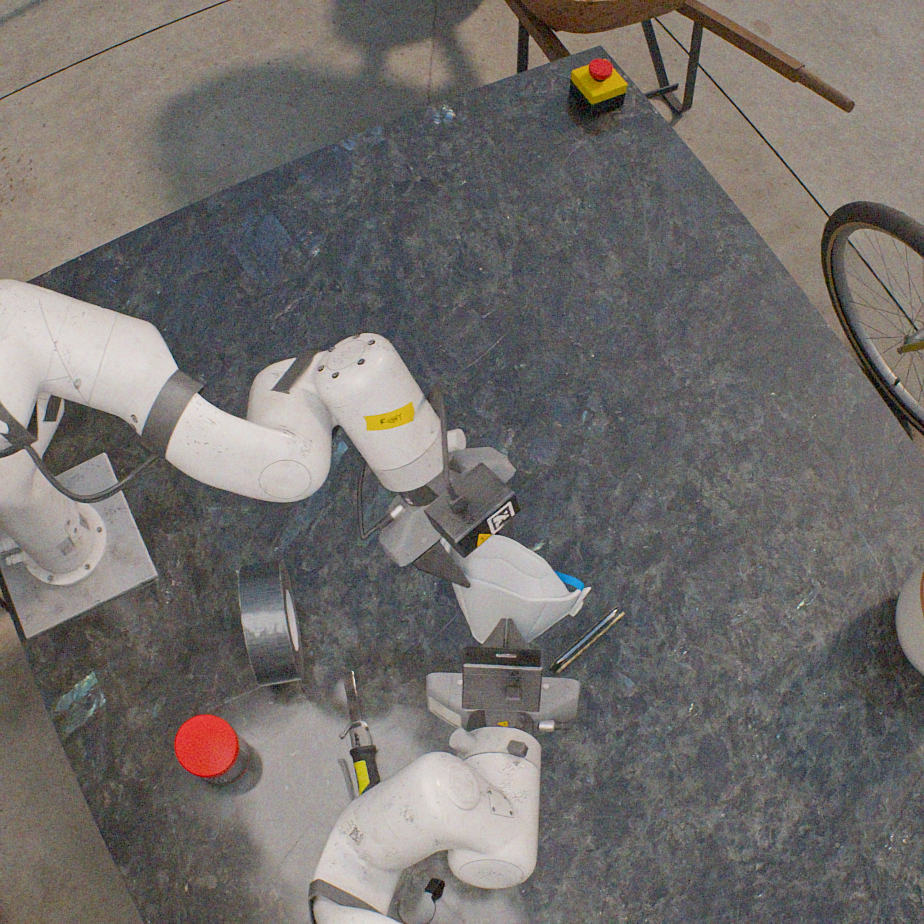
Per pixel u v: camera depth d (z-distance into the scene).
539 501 1.478
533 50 3.013
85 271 1.624
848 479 1.496
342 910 0.749
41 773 2.176
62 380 0.867
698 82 2.977
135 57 3.007
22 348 0.841
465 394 1.542
